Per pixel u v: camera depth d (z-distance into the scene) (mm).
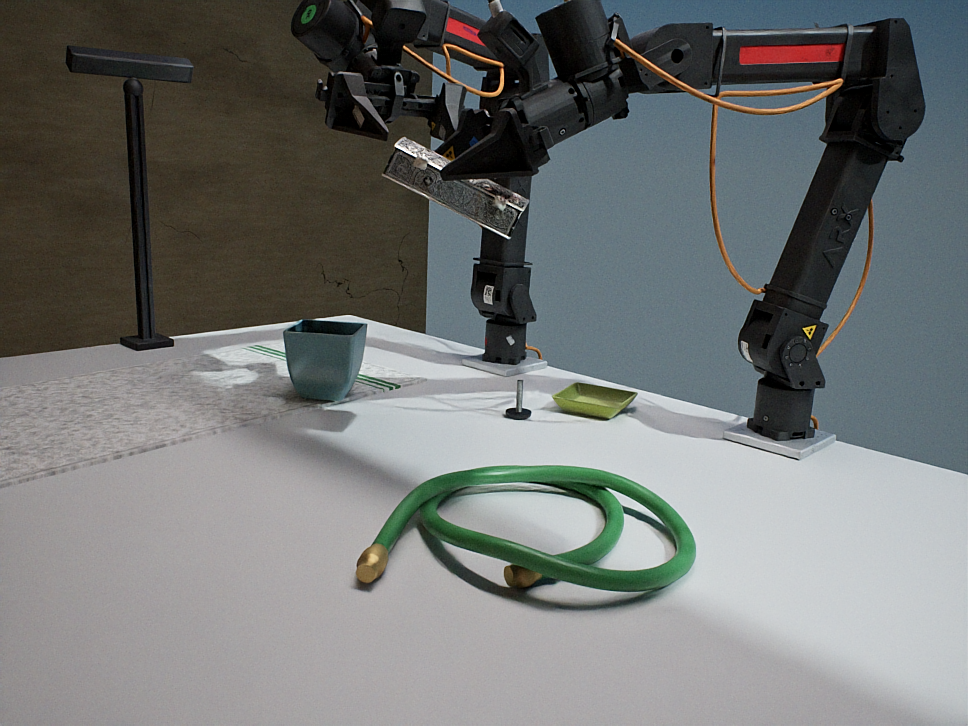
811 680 506
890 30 817
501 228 824
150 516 694
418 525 697
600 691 487
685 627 559
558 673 503
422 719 457
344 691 478
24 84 2070
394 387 1101
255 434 905
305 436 906
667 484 810
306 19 894
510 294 1172
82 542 644
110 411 950
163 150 2343
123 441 855
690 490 798
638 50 796
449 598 583
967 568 661
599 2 770
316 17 883
